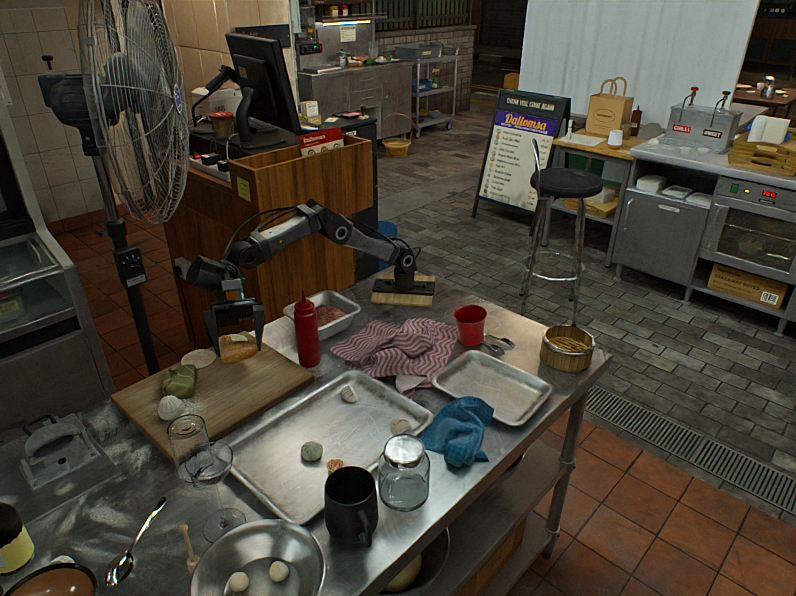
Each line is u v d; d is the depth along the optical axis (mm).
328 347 1499
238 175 2012
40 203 4036
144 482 1098
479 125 7248
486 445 1191
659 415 2496
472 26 7479
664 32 3627
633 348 2945
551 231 4279
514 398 1321
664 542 1936
